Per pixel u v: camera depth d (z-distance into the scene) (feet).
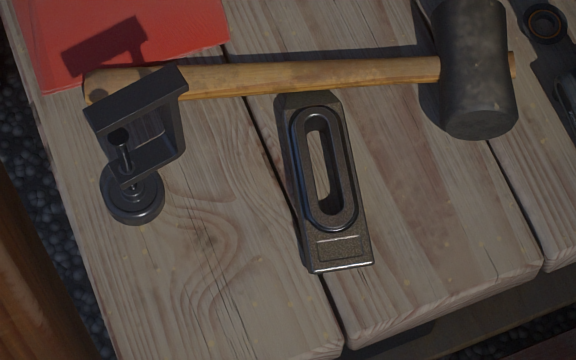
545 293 5.060
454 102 2.943
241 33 3.209
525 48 3.195
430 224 2.994
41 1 3.220
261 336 2.884
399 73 3.040
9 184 1.681
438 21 3.063
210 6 3.205
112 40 3.174
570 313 5.768
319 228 2.905
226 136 3.092
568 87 2.998
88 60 3.155
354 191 2.942
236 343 2.877
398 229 2.989
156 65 3.174
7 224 1.408
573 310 5.774
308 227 2.906
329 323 2.897
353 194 2.935
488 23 3.008
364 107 3.122
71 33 3.181
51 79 3.133
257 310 2.910
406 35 3.207
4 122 6.173
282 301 2.919
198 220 3.002
